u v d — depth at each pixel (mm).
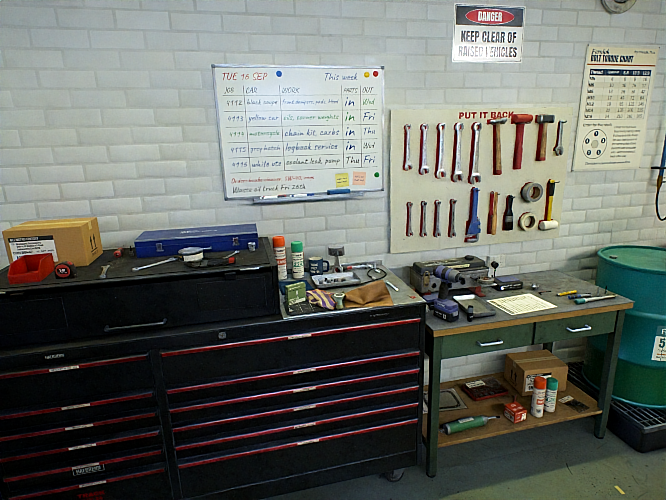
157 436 1812
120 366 1699
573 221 2848
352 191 2407
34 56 1909
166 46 2024
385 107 2351
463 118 2444
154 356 1720
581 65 2576
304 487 2060
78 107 2000
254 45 2115
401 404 2055
